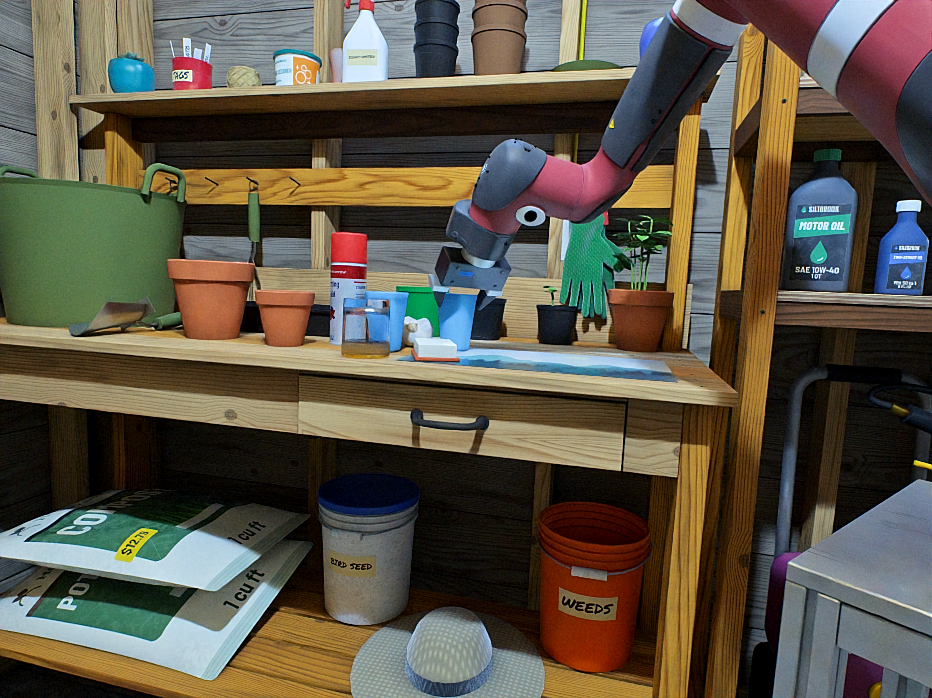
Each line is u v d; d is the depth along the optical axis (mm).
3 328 1093
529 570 1538
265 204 1504
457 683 1059
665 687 821
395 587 1299
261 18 1571
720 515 1402
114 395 1014
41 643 1172
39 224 1109
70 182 1102
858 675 942
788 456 1142
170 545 1157
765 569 1388
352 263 1033
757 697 1108
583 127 1269
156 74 1670
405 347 1064
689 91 732
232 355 899
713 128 1320
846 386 1226
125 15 1574
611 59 1360
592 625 1138
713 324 1269
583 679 1133
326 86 1270
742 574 971
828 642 457
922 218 1237
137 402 1003
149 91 1485
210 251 1684
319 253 1501
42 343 992
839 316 900
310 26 1538
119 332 1110
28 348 1052
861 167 1179
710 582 1274
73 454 1557
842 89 410
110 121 1515
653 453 793
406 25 1473
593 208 878
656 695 852
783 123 889
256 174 1501
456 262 934
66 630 1182
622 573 1114
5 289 1165
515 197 844
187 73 1402
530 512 1521
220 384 957
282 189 1487
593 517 1323
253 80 1384
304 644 1207
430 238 1514
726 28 674
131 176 1571
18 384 1067
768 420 1353
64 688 1368
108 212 1145
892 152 401
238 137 1487
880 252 960
